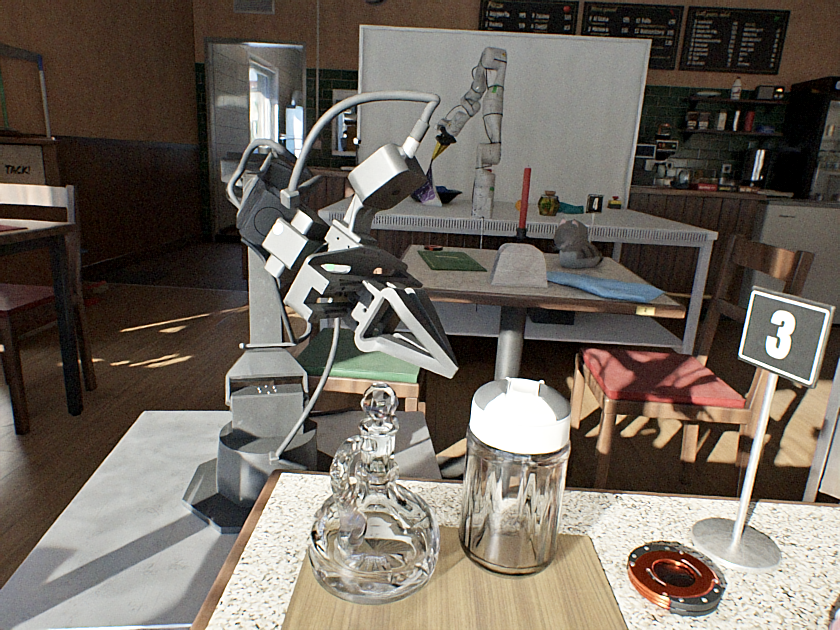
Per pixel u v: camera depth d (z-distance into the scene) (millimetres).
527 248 1408
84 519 693
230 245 6366
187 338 3211
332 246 461
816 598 416
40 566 613
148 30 5113
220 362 2879
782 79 5859
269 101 8707
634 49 3586
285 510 485
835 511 527
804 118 5579
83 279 4370
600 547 459
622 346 3492
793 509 527
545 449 384
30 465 1884
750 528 487
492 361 3106
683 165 6116
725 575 435
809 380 402
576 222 1652
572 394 1928
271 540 447
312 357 1666
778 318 423
